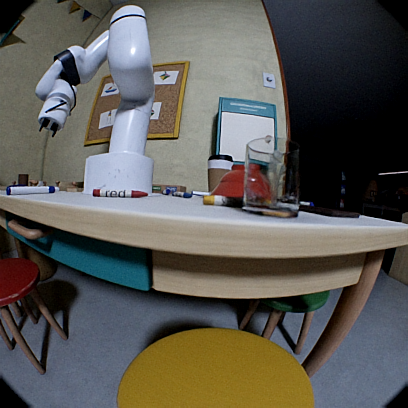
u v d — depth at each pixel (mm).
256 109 552
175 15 608
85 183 263
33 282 206
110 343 345
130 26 135
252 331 494
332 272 137
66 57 152
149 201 172
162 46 650
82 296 537
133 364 131
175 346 182
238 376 128
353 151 4190
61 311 385
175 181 722
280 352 164
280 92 655
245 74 655
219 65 655
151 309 592
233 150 572
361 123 2369
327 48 1014
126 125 249
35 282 215
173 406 77
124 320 482
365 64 875
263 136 561
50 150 742
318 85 1910
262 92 662
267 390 98
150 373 122
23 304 219
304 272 139
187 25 622
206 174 713
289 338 424
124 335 404
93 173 242
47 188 190
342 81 1515
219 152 577
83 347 278
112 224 91
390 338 182
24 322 210
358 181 6230
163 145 710
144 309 582
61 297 464
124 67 164
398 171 4068
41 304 233
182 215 91
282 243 87
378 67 746
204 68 661
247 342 195
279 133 679
